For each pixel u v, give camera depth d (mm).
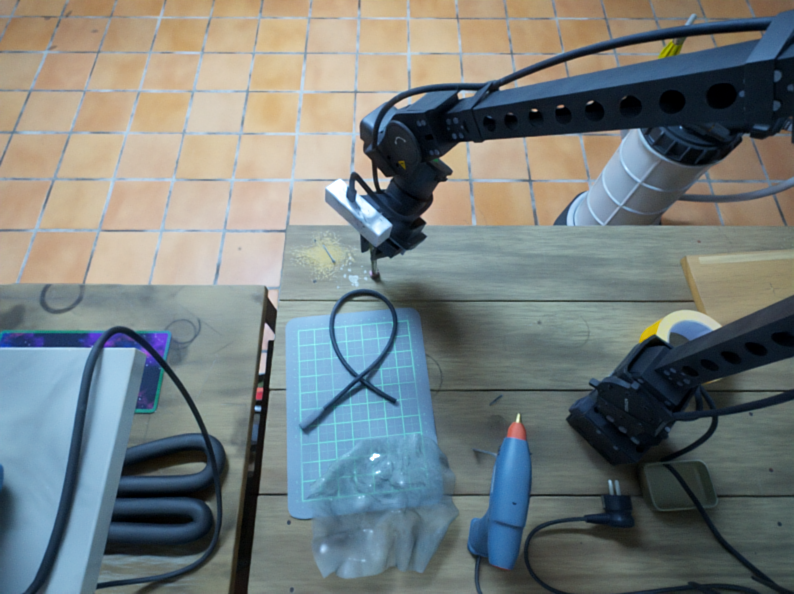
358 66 2145
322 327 703
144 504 587
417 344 693
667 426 548
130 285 734
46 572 296
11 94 2072
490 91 431
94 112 2032
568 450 637
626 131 1465
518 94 378
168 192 1867
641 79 283
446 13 2289
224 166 1918
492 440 642
